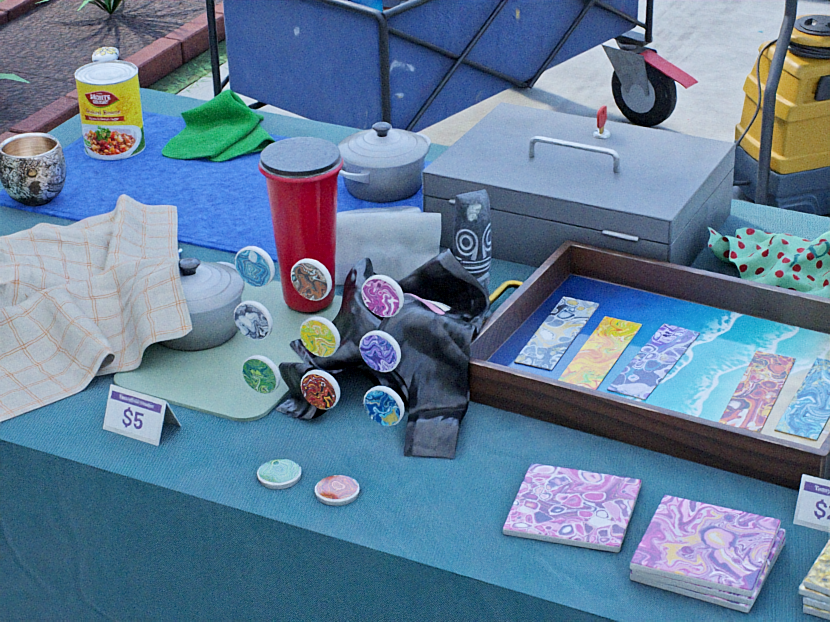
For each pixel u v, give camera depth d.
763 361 1.746
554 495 1.566
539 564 1.495
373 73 3.381
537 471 1.598
